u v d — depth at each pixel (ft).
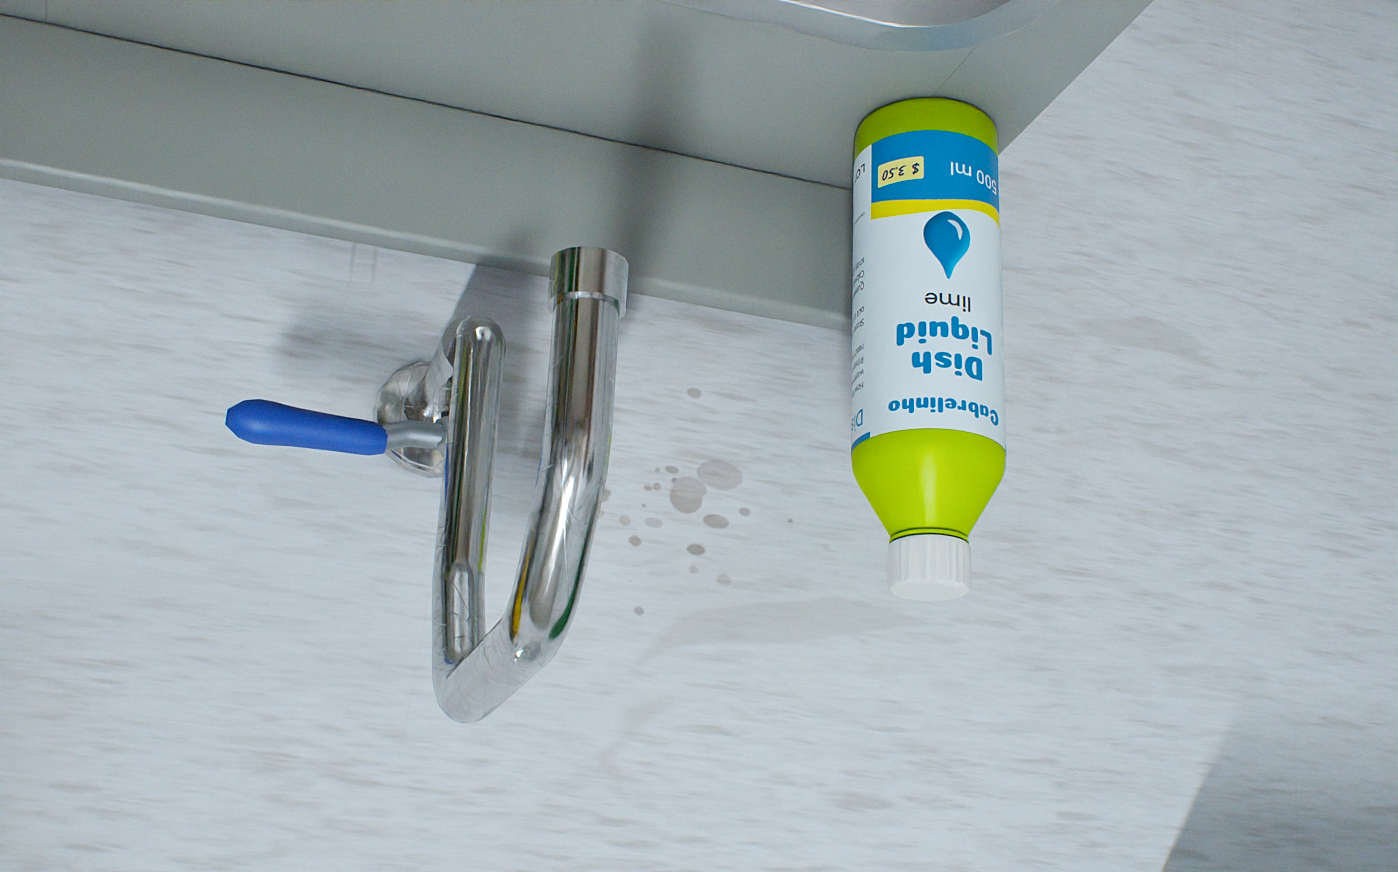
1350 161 3.230
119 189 2.370
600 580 2.488
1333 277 3.120
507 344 2.567
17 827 2.141
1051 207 2.973
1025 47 2.359
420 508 2.440
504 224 2.521
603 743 2.409
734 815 2.433
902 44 2.342
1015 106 2.497
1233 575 2.835
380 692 2.336
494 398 2.147
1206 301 3.010
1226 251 3.062
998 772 2.583
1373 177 3.235
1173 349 2.952
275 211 2.418
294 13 2.362
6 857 2.126
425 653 2.373
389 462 2.449
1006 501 2.746
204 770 2.232
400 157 2.505
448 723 2.351
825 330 2.748
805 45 2.378
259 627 2.315
